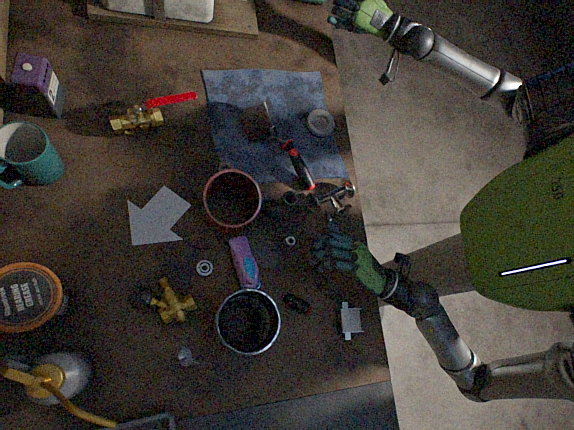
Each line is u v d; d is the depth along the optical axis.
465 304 1.952
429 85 2.276
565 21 2.875
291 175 0.811
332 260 0.602
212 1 0.780
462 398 1.811
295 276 0.758
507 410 1.867
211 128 0.784
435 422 1.739
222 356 0.679
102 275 0.655
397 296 0.640
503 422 1.843
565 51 2.776
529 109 0.607
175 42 0.812
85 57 0.745
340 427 0.709
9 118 0.675
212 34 0.845
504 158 2.307
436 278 0.895
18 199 0.646
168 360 0.651
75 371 0.532
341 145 0.872
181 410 0.638
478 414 1.814
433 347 0.740
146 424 0.615
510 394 0.704
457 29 2.482
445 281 0.874
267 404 0.681
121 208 0.692
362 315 0.780
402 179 2.037
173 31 0.818
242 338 0.697
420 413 1.728
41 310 0.544
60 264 0.640
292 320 0.733
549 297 0.574
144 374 0.635
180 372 0.652
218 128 0.789
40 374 0.495
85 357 0.591
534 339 2.026
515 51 2.603
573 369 0.554
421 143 2.141
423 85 2.261
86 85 0.731
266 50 0.877
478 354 1.899
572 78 0.561
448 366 0.767
